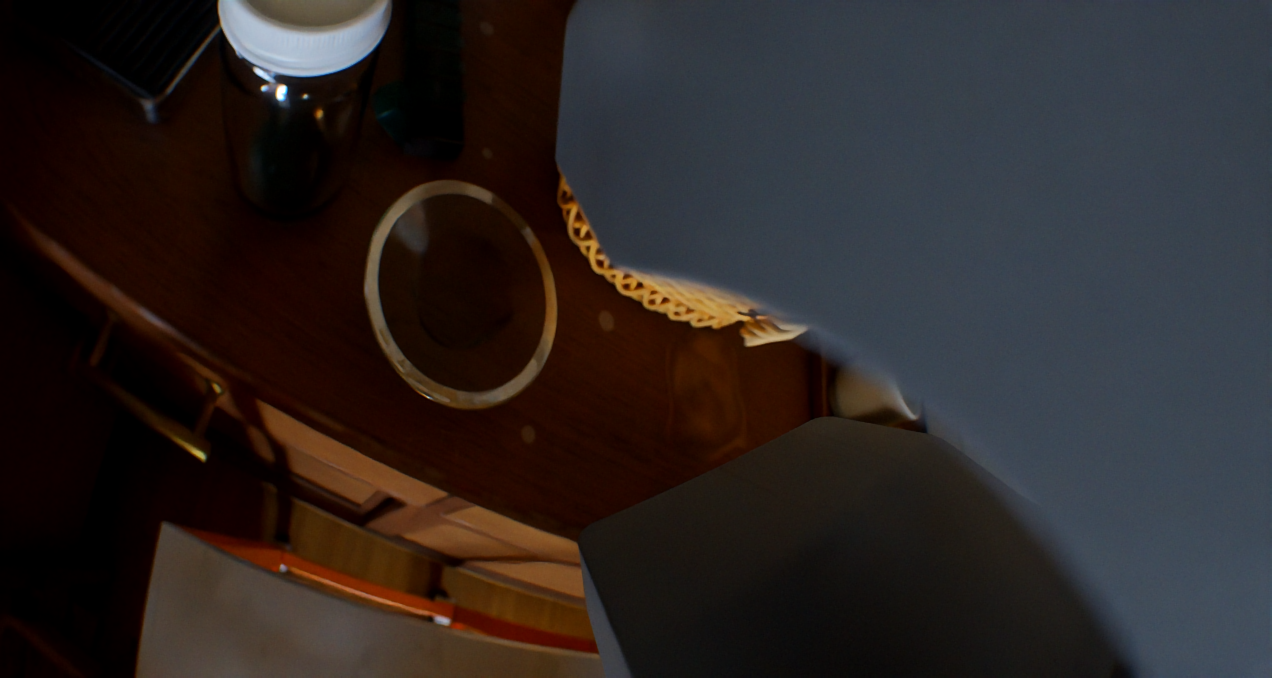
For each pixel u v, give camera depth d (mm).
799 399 459
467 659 207
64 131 147
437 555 853
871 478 74
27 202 128
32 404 315
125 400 223
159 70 191
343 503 796
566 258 340
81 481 469
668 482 336
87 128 158
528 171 343
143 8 186
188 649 133
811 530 64
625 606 56
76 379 329
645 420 340
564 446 297
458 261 290
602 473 308
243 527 752
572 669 236
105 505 558
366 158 270
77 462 451
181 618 136
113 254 163
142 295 171
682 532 69
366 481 384
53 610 289
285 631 163
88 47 147
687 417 364
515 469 274
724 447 378
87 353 409
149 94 172
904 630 51
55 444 381
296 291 226
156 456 671
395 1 313
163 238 184
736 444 388
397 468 251
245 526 755
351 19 148
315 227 241
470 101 329
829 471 78
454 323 277
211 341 191
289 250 228
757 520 69
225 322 198
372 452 236
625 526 73
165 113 188
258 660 151
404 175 283
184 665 130
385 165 277
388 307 256
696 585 58
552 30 405
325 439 300
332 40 145
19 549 286
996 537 62
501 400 254
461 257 292
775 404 433
